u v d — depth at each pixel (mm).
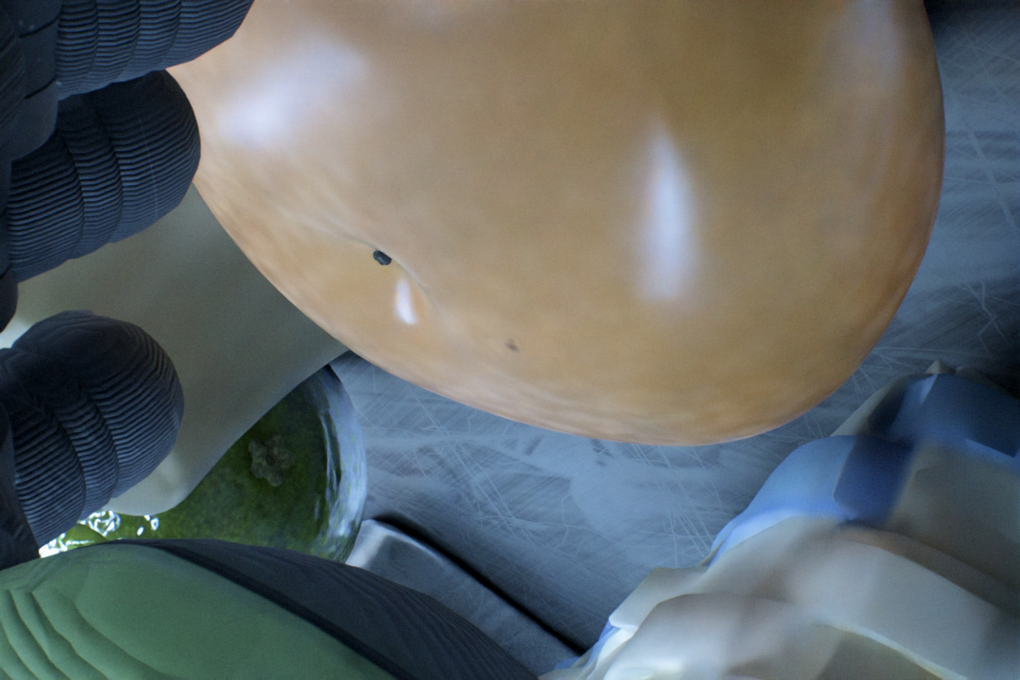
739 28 209
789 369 231
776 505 284
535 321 223
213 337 315
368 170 218
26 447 196
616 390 230
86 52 176
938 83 233
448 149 213
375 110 214
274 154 225
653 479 382
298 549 386
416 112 212
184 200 312
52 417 198
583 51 207
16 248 191
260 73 219
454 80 209
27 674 106
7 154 175
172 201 200
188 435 318
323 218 230
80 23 174
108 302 309
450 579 458
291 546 385
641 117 209
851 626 264
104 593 108
